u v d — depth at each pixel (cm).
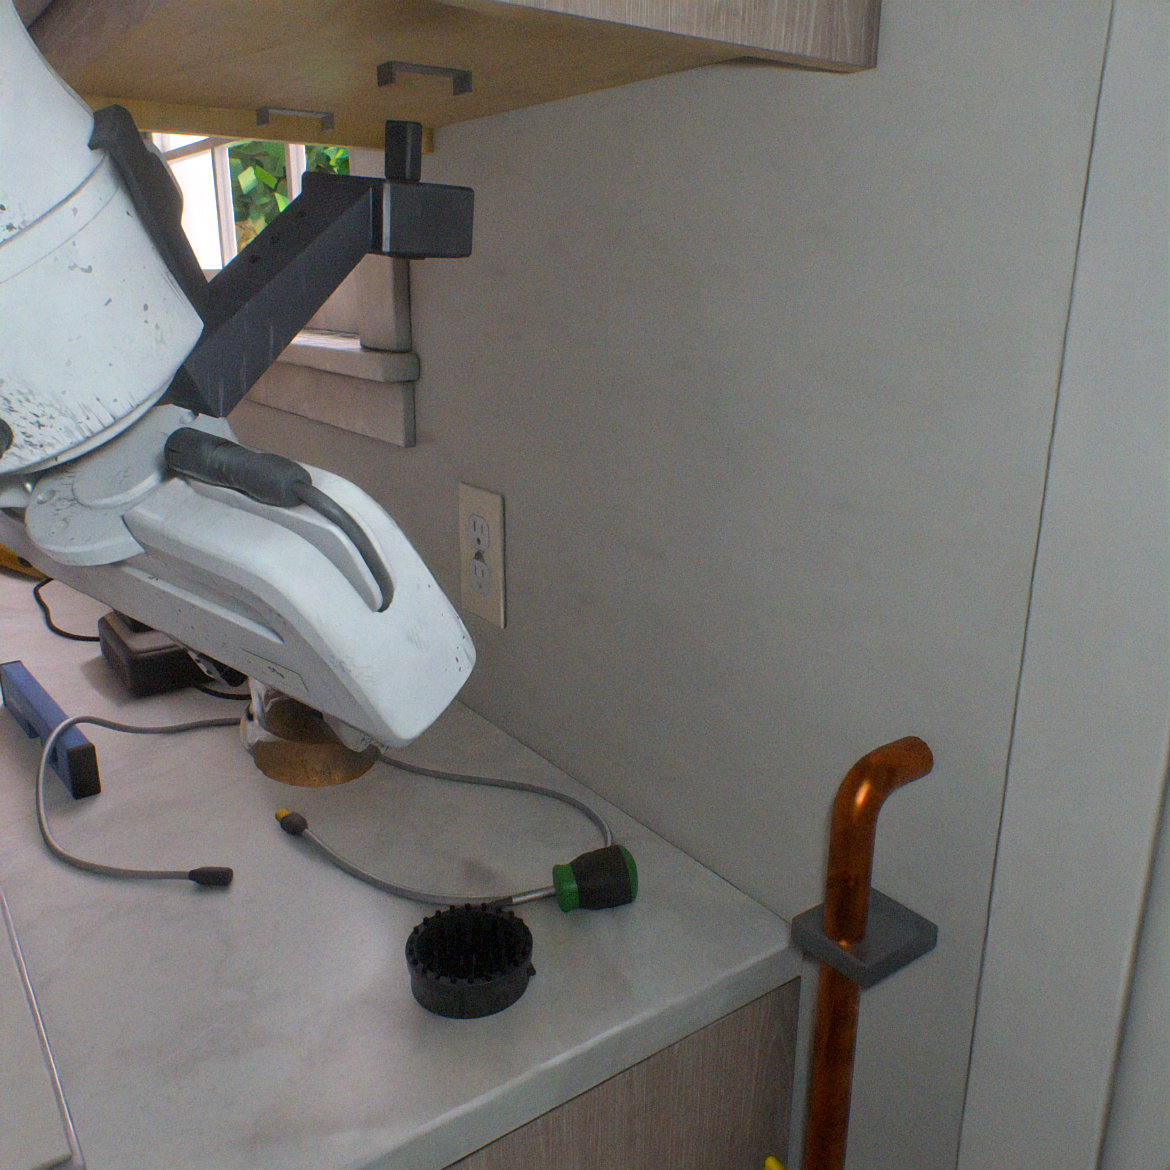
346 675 26.0
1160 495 39.3
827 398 54.1
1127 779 42.2
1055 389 43.9
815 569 56.7
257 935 61.1
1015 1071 49.1
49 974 57.7
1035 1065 48.1
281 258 31.3
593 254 68.3
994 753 49.3
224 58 56.1
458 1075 50.5
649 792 73.1
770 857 63.6
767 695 61.5
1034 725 45.3
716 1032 58.7
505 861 68.9
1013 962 48.2
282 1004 55.4
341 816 74.5
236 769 81.5
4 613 118.4
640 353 66.0
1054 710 44.4
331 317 119.2
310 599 24.4
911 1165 58.1
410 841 71.3
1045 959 46.7
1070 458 42.0
